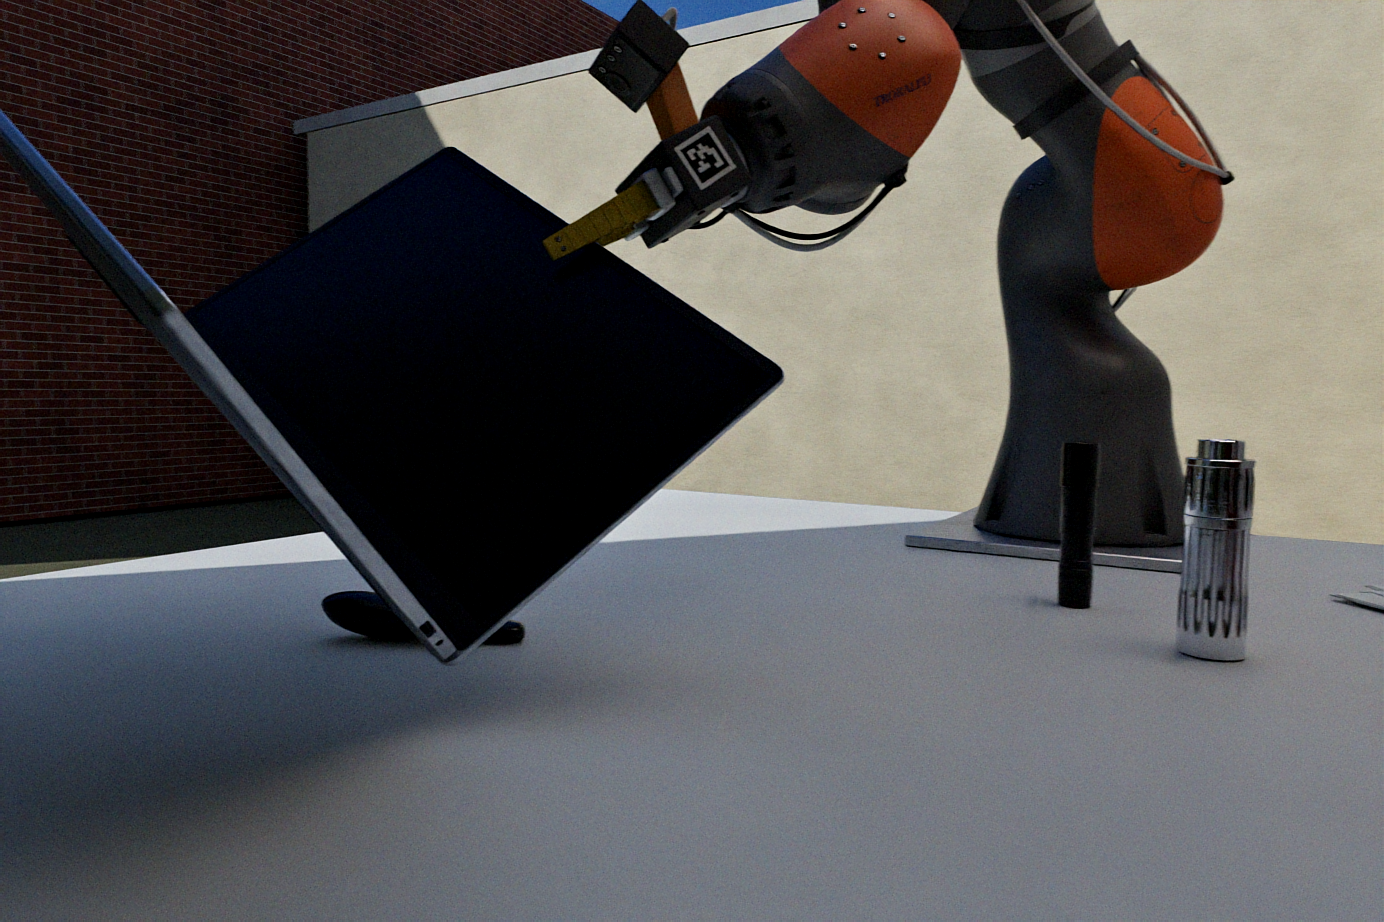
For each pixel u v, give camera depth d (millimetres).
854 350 6045
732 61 6404
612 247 7047
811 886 325
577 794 397
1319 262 4678
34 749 439
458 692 527
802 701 518
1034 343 1046
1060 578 754
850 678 560
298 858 341
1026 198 1043
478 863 339
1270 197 4774
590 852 347
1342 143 4600
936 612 729
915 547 1029
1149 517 993
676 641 638
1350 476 4660
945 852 350
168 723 474
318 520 360
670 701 516
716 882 327
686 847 352
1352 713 508
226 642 624
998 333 5547
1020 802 394
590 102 7080
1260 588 832
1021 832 367
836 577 861
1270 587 836
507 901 314
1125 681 560
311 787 401
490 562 497
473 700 514
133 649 605
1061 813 384
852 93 666
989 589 815
